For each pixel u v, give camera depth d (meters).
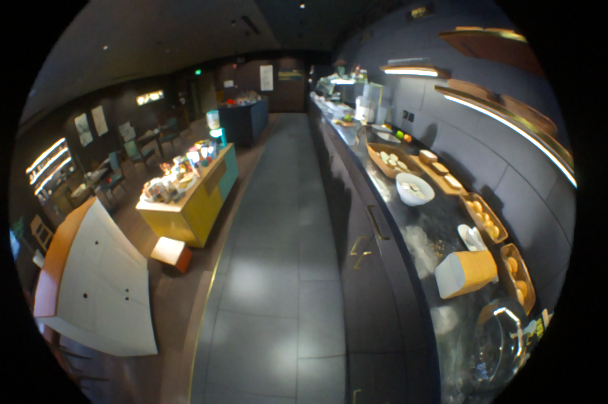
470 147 0.540
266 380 0.586
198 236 1.232
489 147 0.389
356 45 1.880
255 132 3.144
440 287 0.256
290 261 1.318
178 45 2.085
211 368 0.596
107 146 2.696
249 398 0.462
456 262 0.227
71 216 0.375
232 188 2.115
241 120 2.794
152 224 1.135
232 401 0.421
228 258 1.317
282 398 0.482
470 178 0.571
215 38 2.450
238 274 1.206
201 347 0.705
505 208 0.309
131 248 0.907
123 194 2.059
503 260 0.212
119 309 0.447
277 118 5.488
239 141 3.081
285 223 1.650
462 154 0.618
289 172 2.424
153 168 2.786
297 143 3.382
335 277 1.193
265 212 1.770
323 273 1.225
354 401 0.321
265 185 2.164
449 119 0.670
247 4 1.193
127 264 0.753
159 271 1.116
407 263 0.361
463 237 0.363
